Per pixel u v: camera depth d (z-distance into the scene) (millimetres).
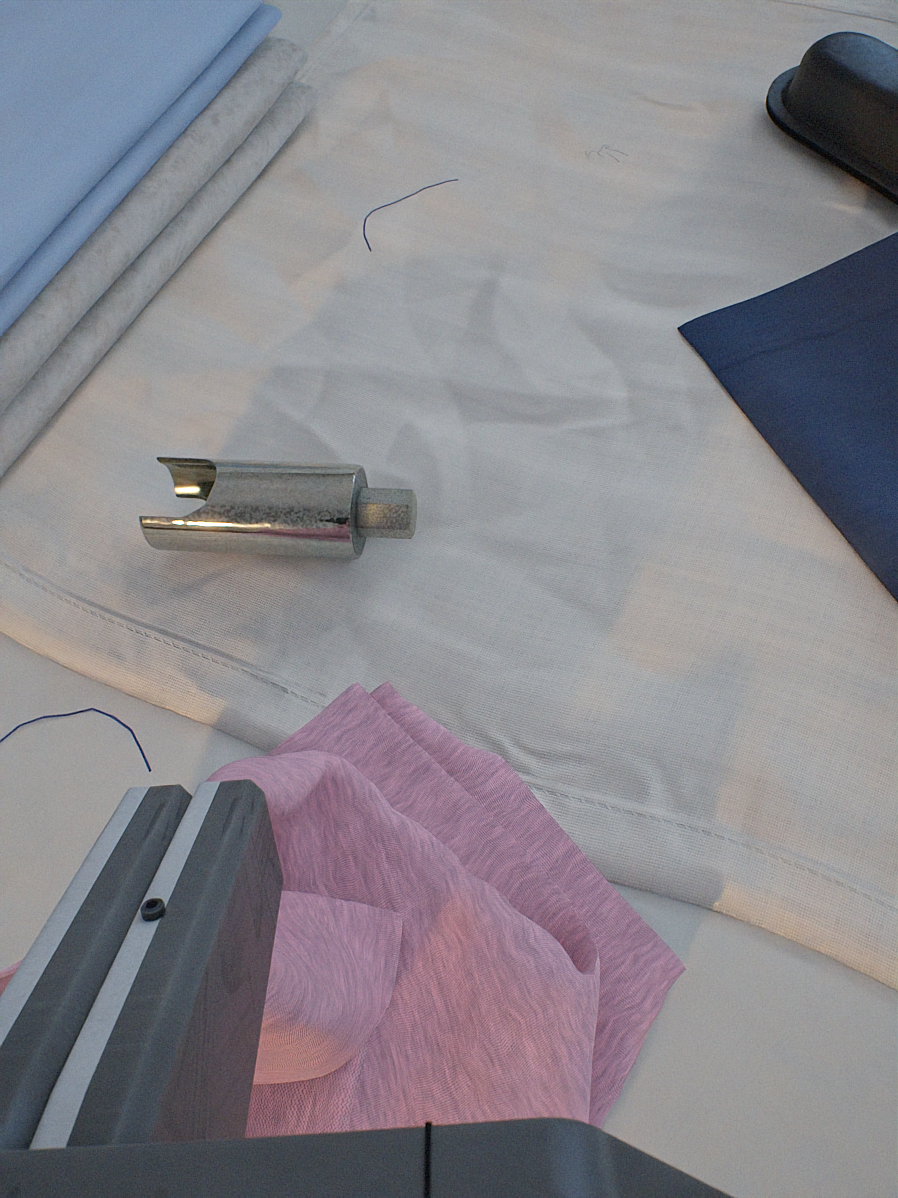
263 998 106
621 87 349
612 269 300
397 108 350
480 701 228
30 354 258
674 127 335
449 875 197
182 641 241
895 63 298
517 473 262
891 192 297
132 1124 67
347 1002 160
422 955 190
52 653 242
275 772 161
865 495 244
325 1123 173
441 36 373
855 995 192
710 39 361
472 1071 172
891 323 278
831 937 196
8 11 299
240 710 231
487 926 188
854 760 215
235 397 283
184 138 293
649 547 248
